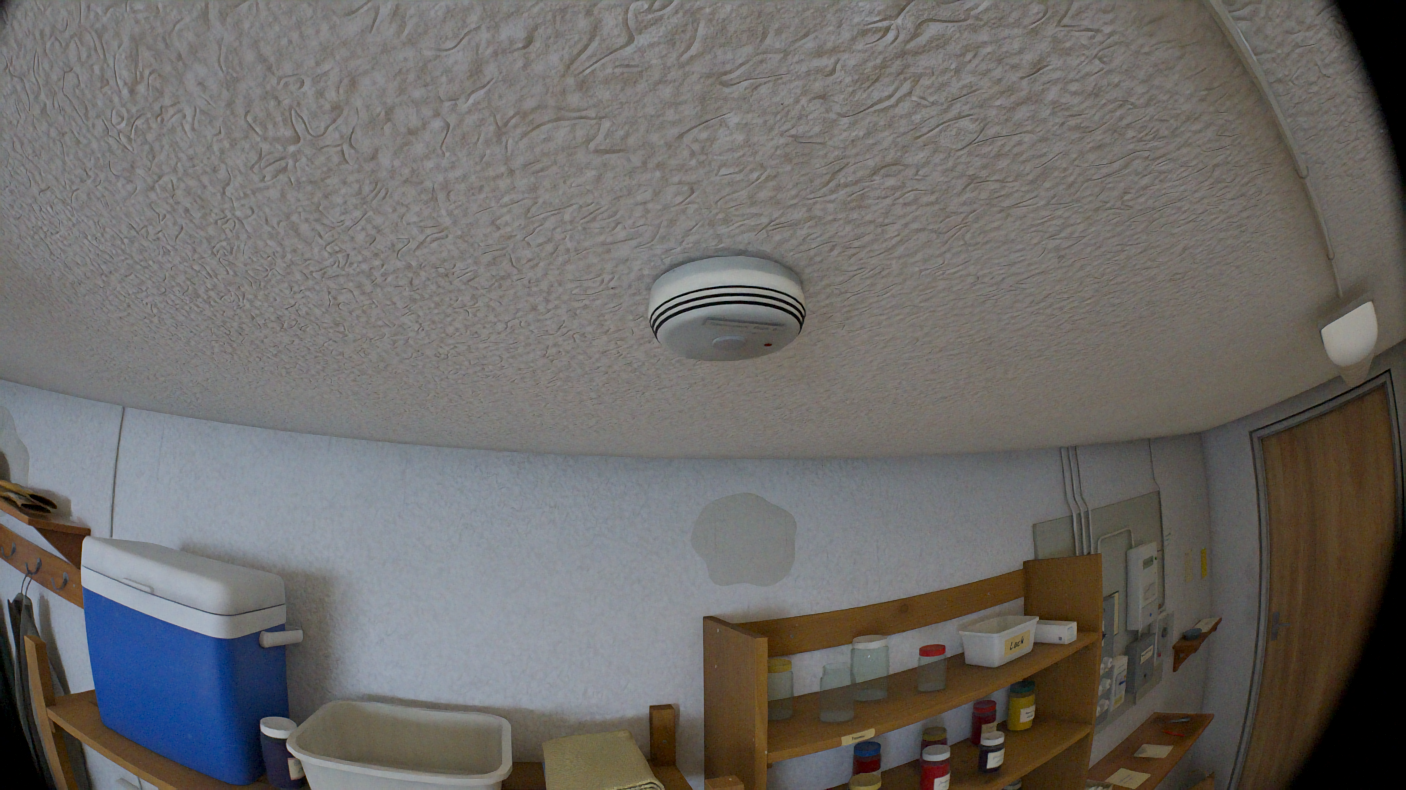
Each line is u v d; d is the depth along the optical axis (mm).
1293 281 269
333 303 354
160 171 180
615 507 999
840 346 463
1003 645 872
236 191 214
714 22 158
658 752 818
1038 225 264
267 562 782
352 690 748
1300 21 59
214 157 185
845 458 1150
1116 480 1386
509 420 727
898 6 144
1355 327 230
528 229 281
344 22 138
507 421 733
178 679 420
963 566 1133
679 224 281
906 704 779
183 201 209
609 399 621
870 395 629
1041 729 870
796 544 1058
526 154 222
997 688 766
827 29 158
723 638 840
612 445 912
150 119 146
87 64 97
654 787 581
